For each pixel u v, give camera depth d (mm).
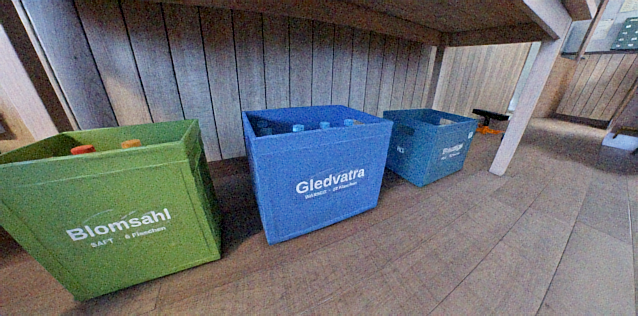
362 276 422
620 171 958
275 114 656
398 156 861
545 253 460
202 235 392
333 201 536
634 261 422
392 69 1049
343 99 971
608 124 2381
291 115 686
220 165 794
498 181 836
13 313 291
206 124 713
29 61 375
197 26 580
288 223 488
